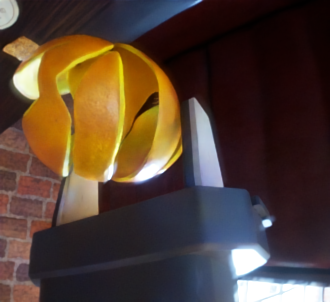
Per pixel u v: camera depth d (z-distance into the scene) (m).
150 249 0.106
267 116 0.663
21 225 0.967
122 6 0.314
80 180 0.181
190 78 0.835
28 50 0.391
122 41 0.379
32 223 0.997
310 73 0.597
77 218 0.167
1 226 0.915
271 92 0.657
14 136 0.995
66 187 0.169
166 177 0.869
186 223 0.105
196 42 0.846
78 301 0.113
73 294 0.116
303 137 0.592
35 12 0.320
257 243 0.104
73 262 0.121
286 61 0.634
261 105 0.682
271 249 0.621
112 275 0.112
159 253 0.104
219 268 0.111
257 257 0.114
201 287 0.096
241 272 0.134
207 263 0.103
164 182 0.870
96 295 0.110
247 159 0.683
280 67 0.644
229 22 0.750
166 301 0.096
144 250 0.107
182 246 0.101
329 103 0.564
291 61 0.625
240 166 0.693
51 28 0.352
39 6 0.310
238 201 0.112
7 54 0.407
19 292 0.913
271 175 0.641
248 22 0.743
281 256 0.594
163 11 0.320
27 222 0.984
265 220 0.126
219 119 0.752
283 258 0.590
